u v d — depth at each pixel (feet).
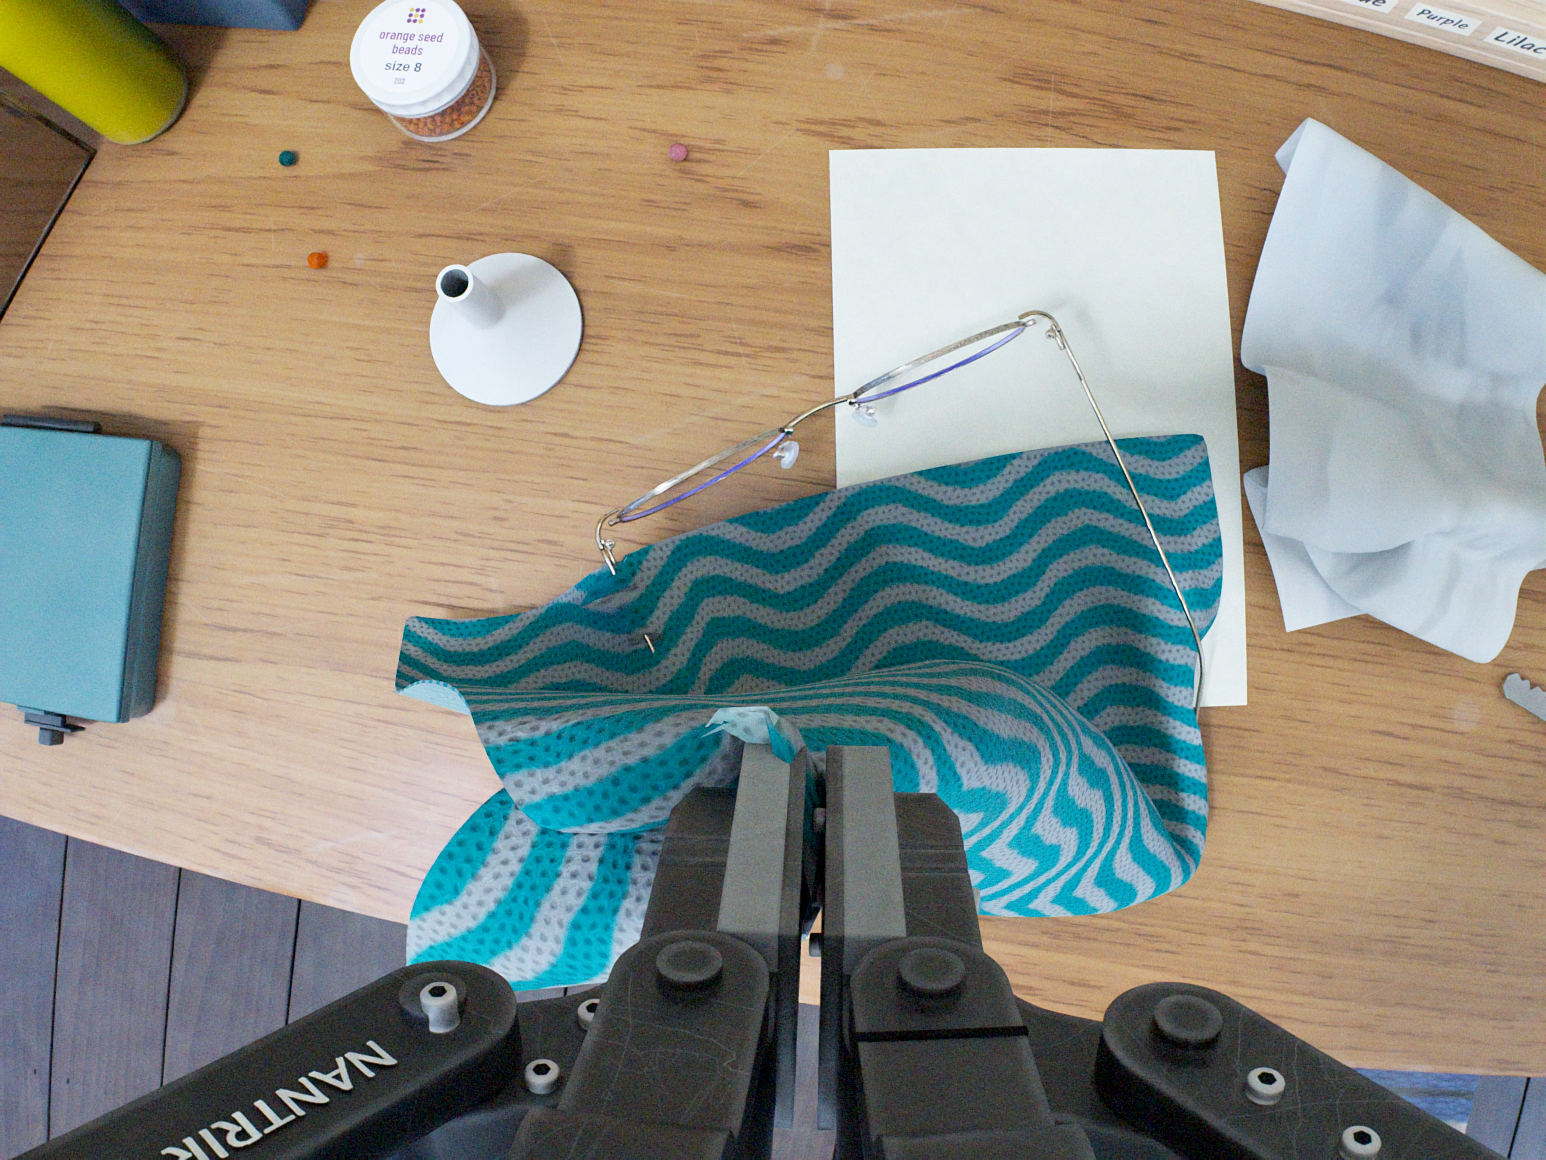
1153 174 1.190
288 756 1.199
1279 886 1.127
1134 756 1.121
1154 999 0.270
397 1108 0.236
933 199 1.202
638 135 1.228
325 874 1.187
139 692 1.175
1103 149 1.196
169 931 3.843
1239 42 1.197
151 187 1.261
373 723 1.196
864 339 1.195
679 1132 0.212
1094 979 1.132
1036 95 1.205
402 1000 0.261
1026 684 0.761
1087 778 0.810
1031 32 1.211
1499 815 1.117
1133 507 1.157
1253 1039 0.253
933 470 1.175
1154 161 1.191
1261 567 1.154
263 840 1.193
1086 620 1.150
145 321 1.248
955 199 1.201
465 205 1.233
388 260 1.234
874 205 1.205
